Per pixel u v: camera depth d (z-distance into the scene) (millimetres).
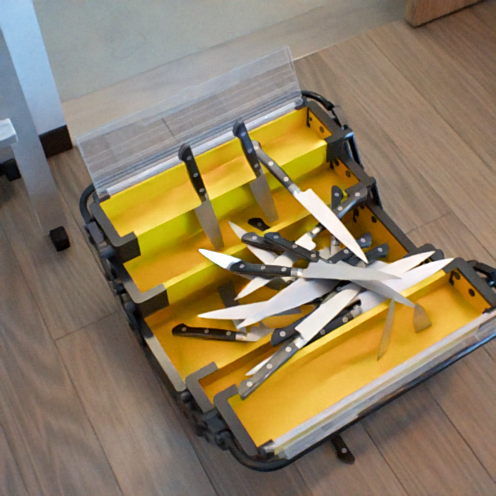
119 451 1263
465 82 1709
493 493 1218
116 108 1681
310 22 1823
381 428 1278
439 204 1528
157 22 1831
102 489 1230
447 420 1284
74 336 1379
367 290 1213
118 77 1733
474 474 1235
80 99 1697
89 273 1451
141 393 1318
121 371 1341
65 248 1476
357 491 1223
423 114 1659
